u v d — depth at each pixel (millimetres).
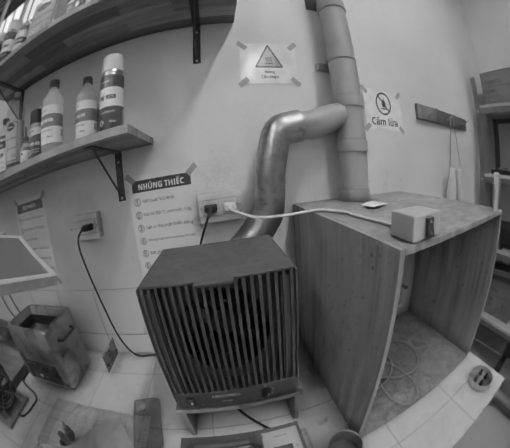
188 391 342
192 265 385
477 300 387
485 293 360
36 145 405
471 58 770
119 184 561
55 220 527
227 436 309
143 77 528
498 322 668
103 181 553
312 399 463
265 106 613
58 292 557
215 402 358
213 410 360
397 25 644
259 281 330
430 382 377
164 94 552
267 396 361
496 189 300
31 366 350
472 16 642
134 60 510
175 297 344
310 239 552
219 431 389
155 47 517
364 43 633
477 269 397
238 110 601
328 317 474
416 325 609
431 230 245
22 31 228
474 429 464
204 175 613
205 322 534
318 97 637
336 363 434
